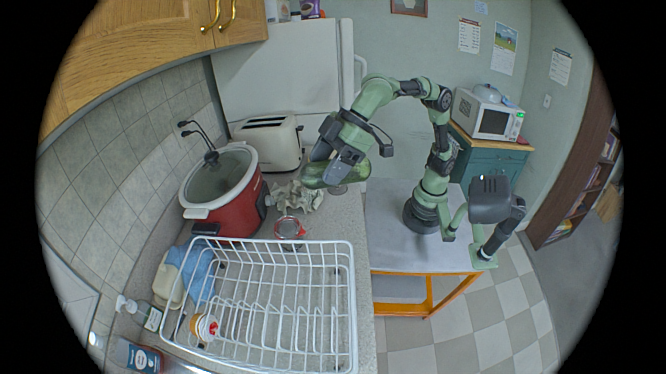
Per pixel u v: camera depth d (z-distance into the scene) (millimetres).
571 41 430
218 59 686
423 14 974
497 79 1198
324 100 824
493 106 1000
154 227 472
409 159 1772
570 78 597
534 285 996
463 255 644
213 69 713
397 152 1730
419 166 1817
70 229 176
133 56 141
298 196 685
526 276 1085
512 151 1167
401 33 1102
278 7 604
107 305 229
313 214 632
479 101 1019
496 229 267
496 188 235
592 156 586
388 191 938
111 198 317
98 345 106
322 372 283
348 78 760
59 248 132
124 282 313
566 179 895
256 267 497
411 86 361
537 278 1027
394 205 869
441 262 639
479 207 237
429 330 1001
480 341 842
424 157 1751
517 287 1046
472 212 245
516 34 887
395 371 832
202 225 441
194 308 392
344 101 827
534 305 871
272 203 597
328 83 776
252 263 477
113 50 106
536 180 1184
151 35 158
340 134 346
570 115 704
